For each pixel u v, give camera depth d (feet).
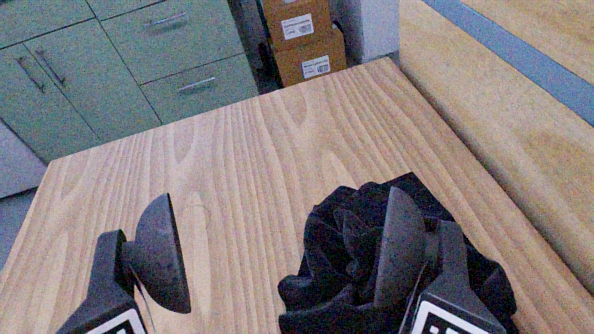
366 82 1.953
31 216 1.776
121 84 4.982
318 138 1.715
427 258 0.351
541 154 1.096
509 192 1.338
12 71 4.539
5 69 4.503
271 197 1.516
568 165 0.995
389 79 1.927
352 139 1.659
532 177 1.174
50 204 1.810
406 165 1.478
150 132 2.074
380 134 1.641
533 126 1.094
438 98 1.704
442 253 0.319
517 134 1.186
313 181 1.528
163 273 0.320
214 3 4.510
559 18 0.873
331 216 1.283
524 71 1.059
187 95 5.316
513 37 1.063
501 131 1.272
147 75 4.974
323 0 5.267
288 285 1.125
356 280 1.106
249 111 2.002
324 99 1.927
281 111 1.935
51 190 1.892
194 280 1.311
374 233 1.008
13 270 1.542
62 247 1.576
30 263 1.549
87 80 4.838
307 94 1.995
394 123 1.673
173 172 1.773
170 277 0.320
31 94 4.800
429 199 1.321
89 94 4.981
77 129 5.313
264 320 1.150
